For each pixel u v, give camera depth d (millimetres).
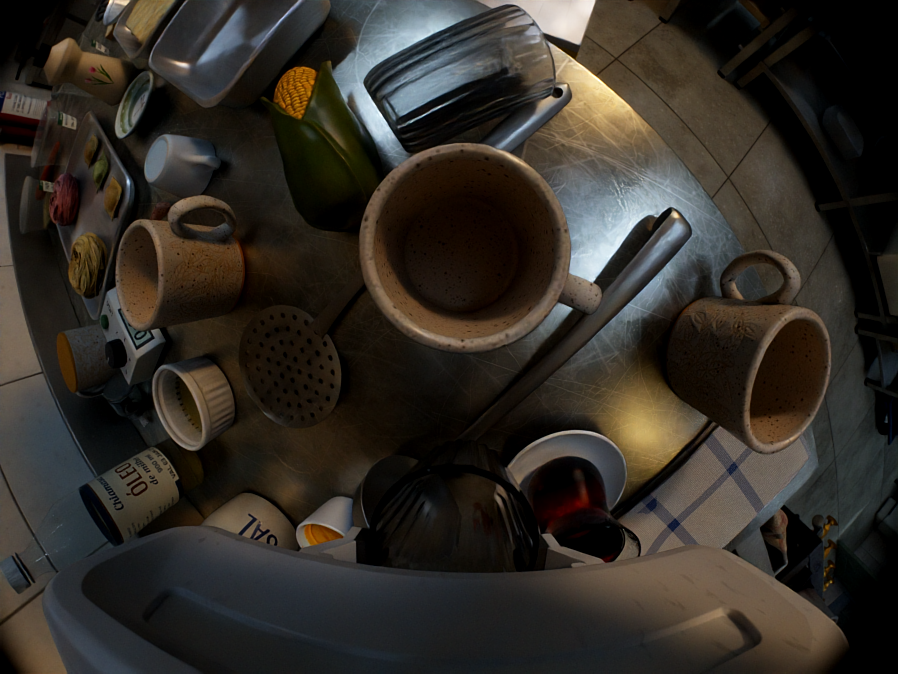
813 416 85
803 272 689
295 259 218
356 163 146
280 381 240
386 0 150
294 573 68
